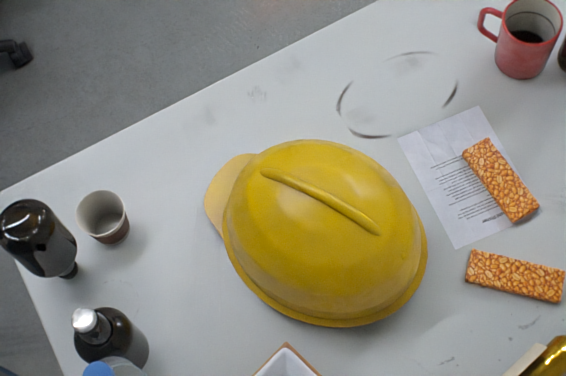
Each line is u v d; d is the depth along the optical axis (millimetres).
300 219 964
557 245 1093
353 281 973
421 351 1050
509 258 1074
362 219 957
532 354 993
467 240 1103
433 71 1210
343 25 1252
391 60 1222
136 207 1156
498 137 1161
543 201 1118
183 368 1062
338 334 1065
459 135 1165
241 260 1043
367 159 1029
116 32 2165
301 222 963
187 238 1132
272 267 991
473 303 1070
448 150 1157
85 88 2103
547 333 1048
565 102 1175
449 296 1075
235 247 1046
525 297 1068
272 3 2168
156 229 1140
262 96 1213
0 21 2204
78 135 2051
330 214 962
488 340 1050
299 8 2156
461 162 1148
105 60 2133
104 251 1133
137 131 1204
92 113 2073
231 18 2158
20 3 2223
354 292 981
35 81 2122
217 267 1112
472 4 1251
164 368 1063
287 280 989
